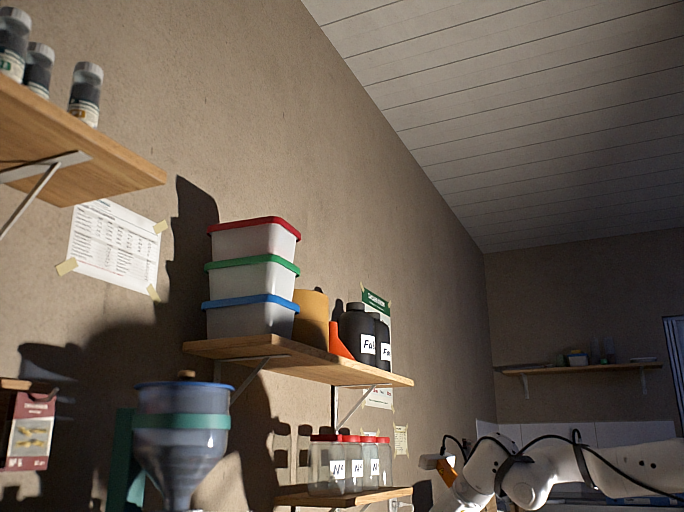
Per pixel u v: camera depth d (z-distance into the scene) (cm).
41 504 85.3
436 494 259.6
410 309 261.3
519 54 223.3
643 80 239.4
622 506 321.9
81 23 105.0
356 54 222.9
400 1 196.7
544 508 337.4
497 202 356.9
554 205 361.7
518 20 205.6
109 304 102.2
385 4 198.0
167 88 124.9
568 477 115.1
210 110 138.6
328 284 185.8
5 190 86.8
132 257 108.7
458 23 207.0
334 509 143.6
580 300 411.0
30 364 86.7
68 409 91.7
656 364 362.7
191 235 125.7
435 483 260.5
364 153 233.4
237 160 146.5
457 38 214.5
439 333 301.0
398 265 254.0
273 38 173.8
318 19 204.8
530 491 107.1
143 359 107.9
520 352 417.9
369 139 241.2
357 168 223.8
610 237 414.7
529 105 256.5
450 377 309.4
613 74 235.5
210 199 133.8
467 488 115.3
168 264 117.7
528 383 409.7
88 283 98.6
